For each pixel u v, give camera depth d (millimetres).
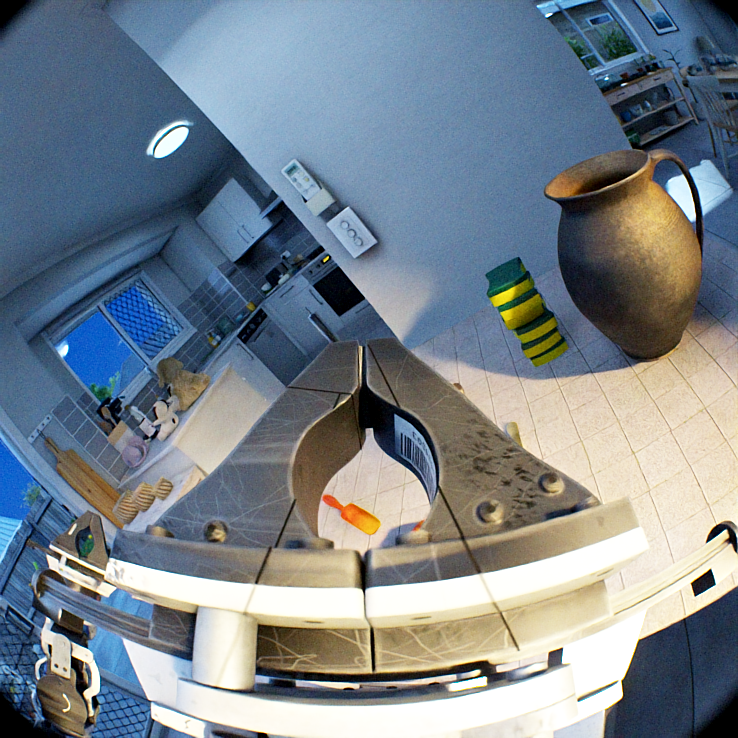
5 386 1214
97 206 1862
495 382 619
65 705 93
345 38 583
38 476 1265
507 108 641
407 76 632
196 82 653
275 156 776
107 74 840
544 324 523
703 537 192
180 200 3300
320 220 863
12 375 1282
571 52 506
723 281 347
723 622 300
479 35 538
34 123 677
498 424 538
